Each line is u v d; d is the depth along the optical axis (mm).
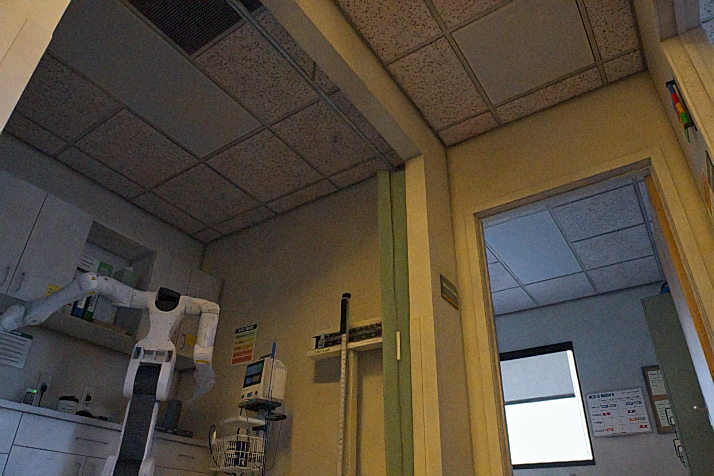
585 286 4888
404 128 2654
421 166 2759
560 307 5232
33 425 2314
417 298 2386
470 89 2760
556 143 2732
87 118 3015
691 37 1746
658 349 3095
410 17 2381
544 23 2392
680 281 2182
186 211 3890
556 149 2715
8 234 2680
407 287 2447
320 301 3236
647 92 2545
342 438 2423
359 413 2695
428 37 2476
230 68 2671
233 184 3579
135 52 2593
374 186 3424
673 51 1764
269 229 3898
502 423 2283
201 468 3025
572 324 5082
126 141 3194
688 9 1692
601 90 2713
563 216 3832
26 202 2809
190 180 3542
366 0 2309
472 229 2788
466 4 2313
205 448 3090
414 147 2747
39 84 2782
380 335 2660
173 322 2555
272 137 3138
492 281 4837
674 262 2231
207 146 3231
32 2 1007
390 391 2179
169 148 3247
